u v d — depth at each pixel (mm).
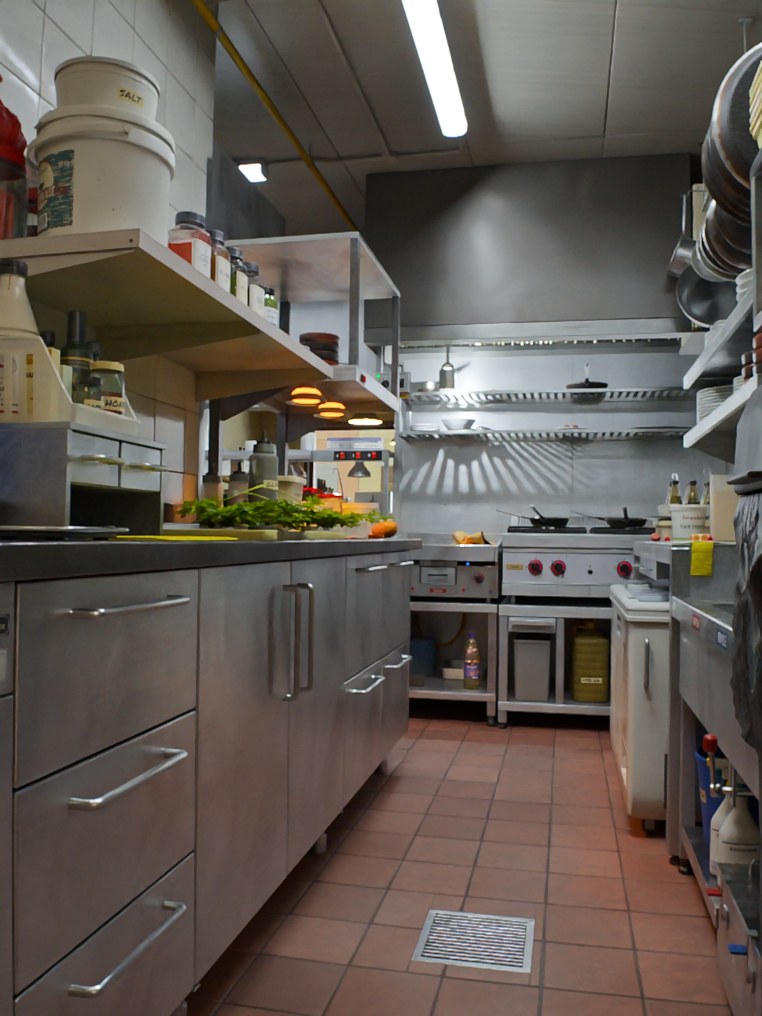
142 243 1438
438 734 3923
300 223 4736
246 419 10260
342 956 1819
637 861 2380
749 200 2288
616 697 3163
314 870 2298
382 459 4844
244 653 1615
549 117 3472
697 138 3618
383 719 2870
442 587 4176
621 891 2173
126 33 2244
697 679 1987
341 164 3964
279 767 1817
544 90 3257
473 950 1860
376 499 7626
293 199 4392
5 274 1378
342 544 2148
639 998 1655
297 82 3226
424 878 2255
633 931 1947
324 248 2790
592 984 1706
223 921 1513
